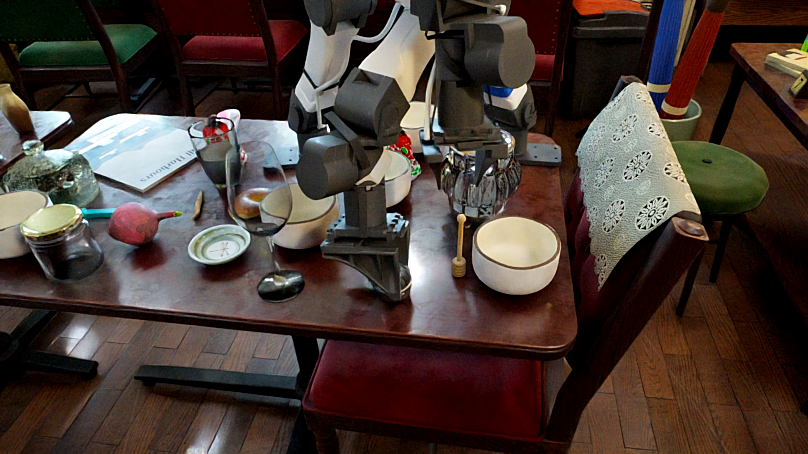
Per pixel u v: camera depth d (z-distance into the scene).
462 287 0.793
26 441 1.317
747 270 1.736
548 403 0.975
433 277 0.811
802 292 1.417
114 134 1.190
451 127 0.649
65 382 1.452
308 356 1.241
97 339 1.571
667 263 0.648
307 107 0.959
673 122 1.687
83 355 1.525
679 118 1.691
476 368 0.961
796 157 1.953
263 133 1.191
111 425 1.346
